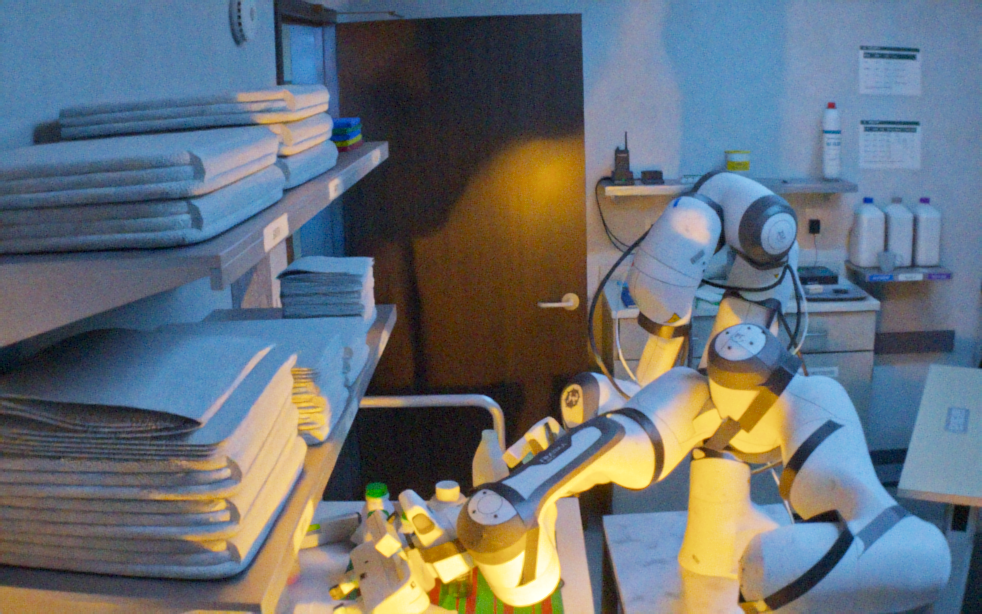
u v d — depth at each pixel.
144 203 0.880
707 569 1.745
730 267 4.037
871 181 4.100
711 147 4.085
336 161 1.638
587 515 3.982
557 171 3.671
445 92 3.614
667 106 4.051
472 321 3.808
